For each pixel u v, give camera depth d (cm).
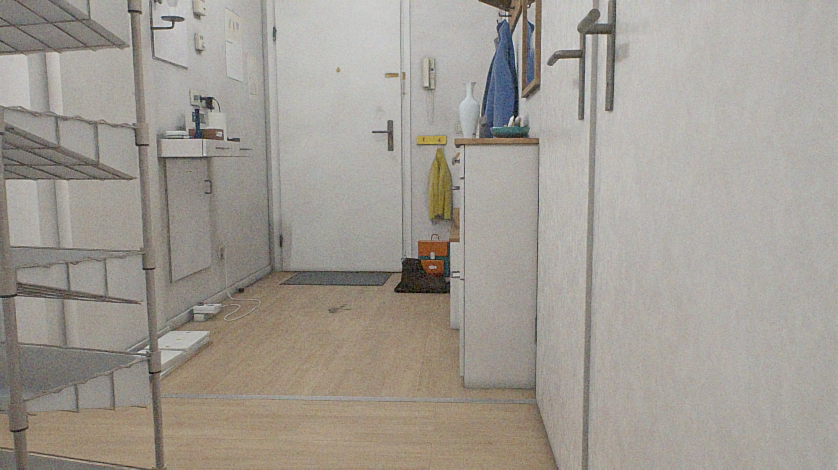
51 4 87.2
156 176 299.1
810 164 49.0
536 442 194.2
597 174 131.8
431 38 469.3
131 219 276.5
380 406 223.3
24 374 111.6
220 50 392.1
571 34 154.8
